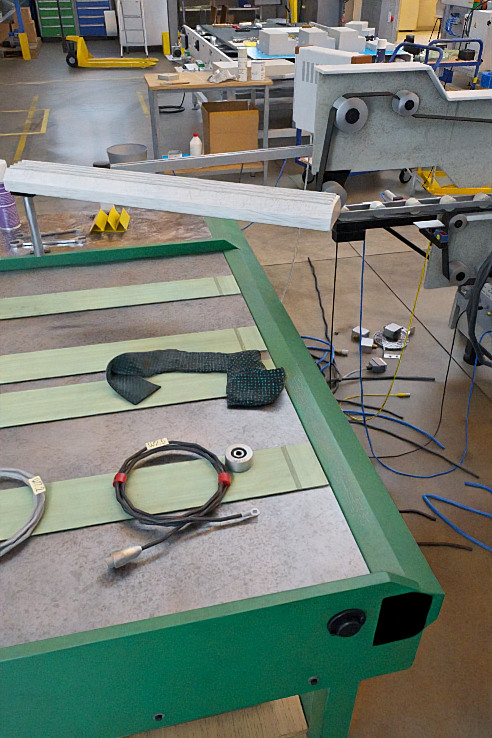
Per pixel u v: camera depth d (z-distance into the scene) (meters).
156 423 1.176
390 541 0.946
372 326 3.001
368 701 1.509
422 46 4.428
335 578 0.887
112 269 1.738
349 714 1.110
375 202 1.770
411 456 2.235
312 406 1.219
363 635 0.913
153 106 4.475
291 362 1.348
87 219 1.988
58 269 1.738
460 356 2.780
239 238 1.963
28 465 1.081
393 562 0.910
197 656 0.843
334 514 0.987
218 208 1.410
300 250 3.753
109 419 1.186
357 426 2.375
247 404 1.214
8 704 0.807
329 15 11.682
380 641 0.936
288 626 0.851
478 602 1.737
